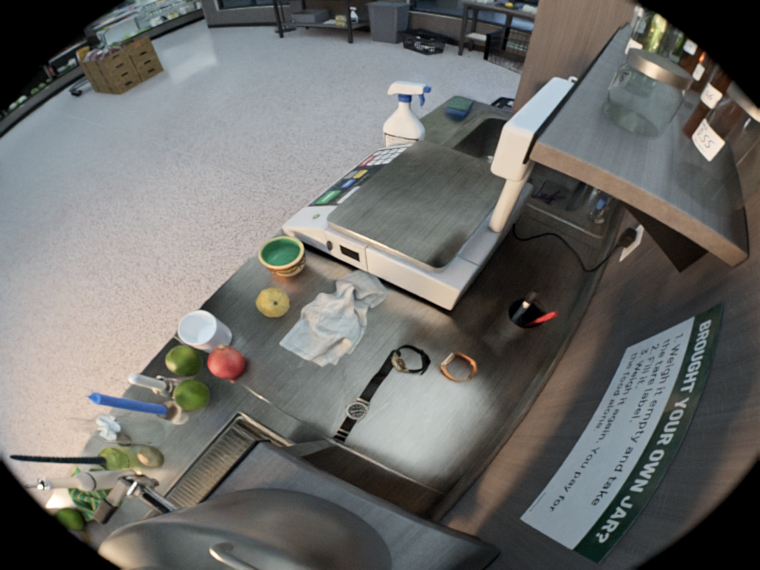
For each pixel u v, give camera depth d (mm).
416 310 743
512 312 721
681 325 277
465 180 723
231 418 608
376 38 3304
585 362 491
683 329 269
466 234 655
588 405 377
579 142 261
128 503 519
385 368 685
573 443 336
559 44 1193
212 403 650
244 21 4049
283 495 262
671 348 272
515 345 701
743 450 109
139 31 4257
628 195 249
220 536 138
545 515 251
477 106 1111
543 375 619
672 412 207
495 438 593
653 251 470
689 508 113
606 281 650
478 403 646
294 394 662
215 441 599
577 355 550
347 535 207
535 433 469
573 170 263
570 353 594
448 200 696
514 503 334
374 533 254
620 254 653
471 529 360
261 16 3847
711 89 210
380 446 611
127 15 3779
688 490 127
